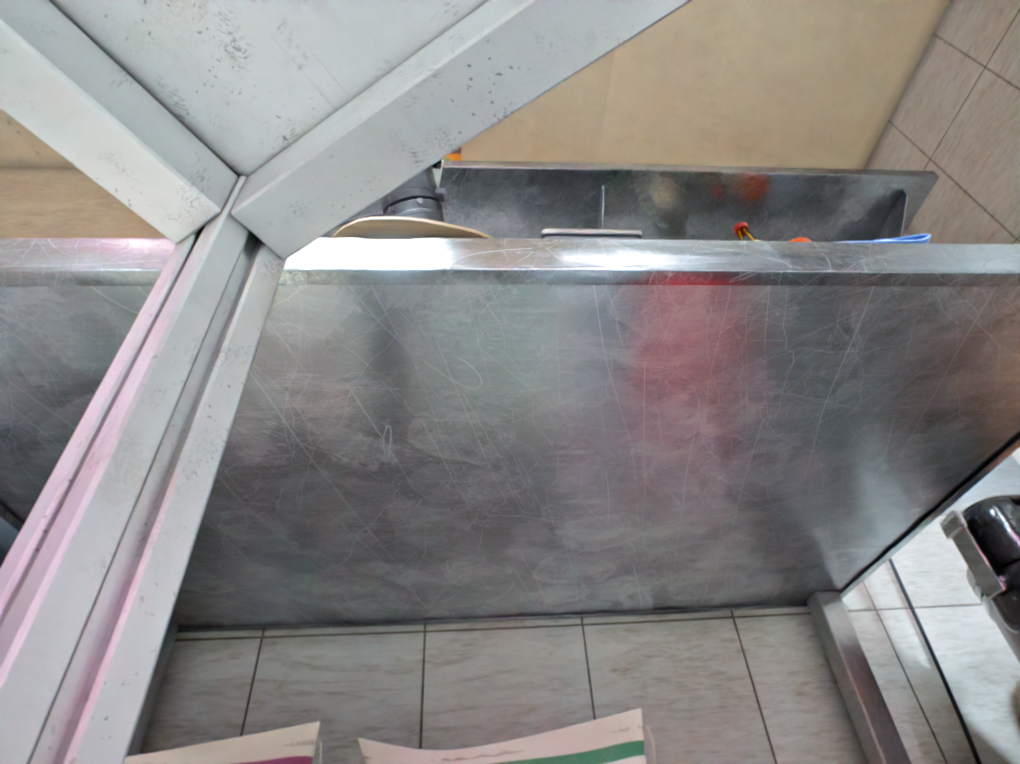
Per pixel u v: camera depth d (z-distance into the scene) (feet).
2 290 1.356
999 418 1.986
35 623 0.525
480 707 2.818
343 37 0.892
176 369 0.762
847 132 6.123
